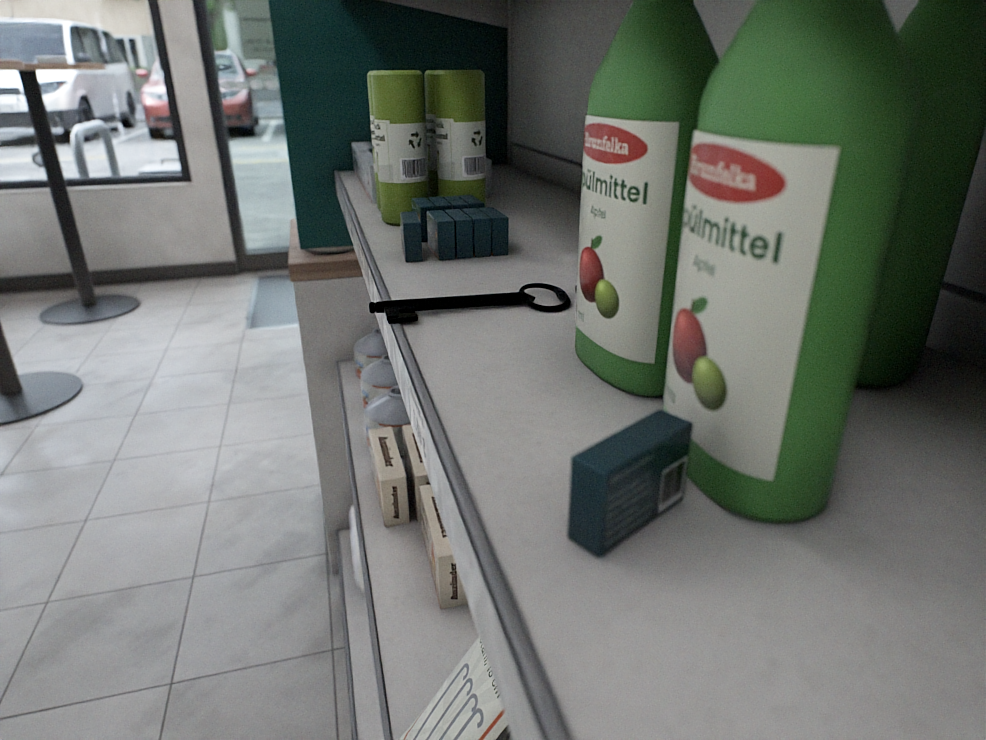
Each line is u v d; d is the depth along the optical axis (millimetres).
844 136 192
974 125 308
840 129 192
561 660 194
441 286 532
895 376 353
